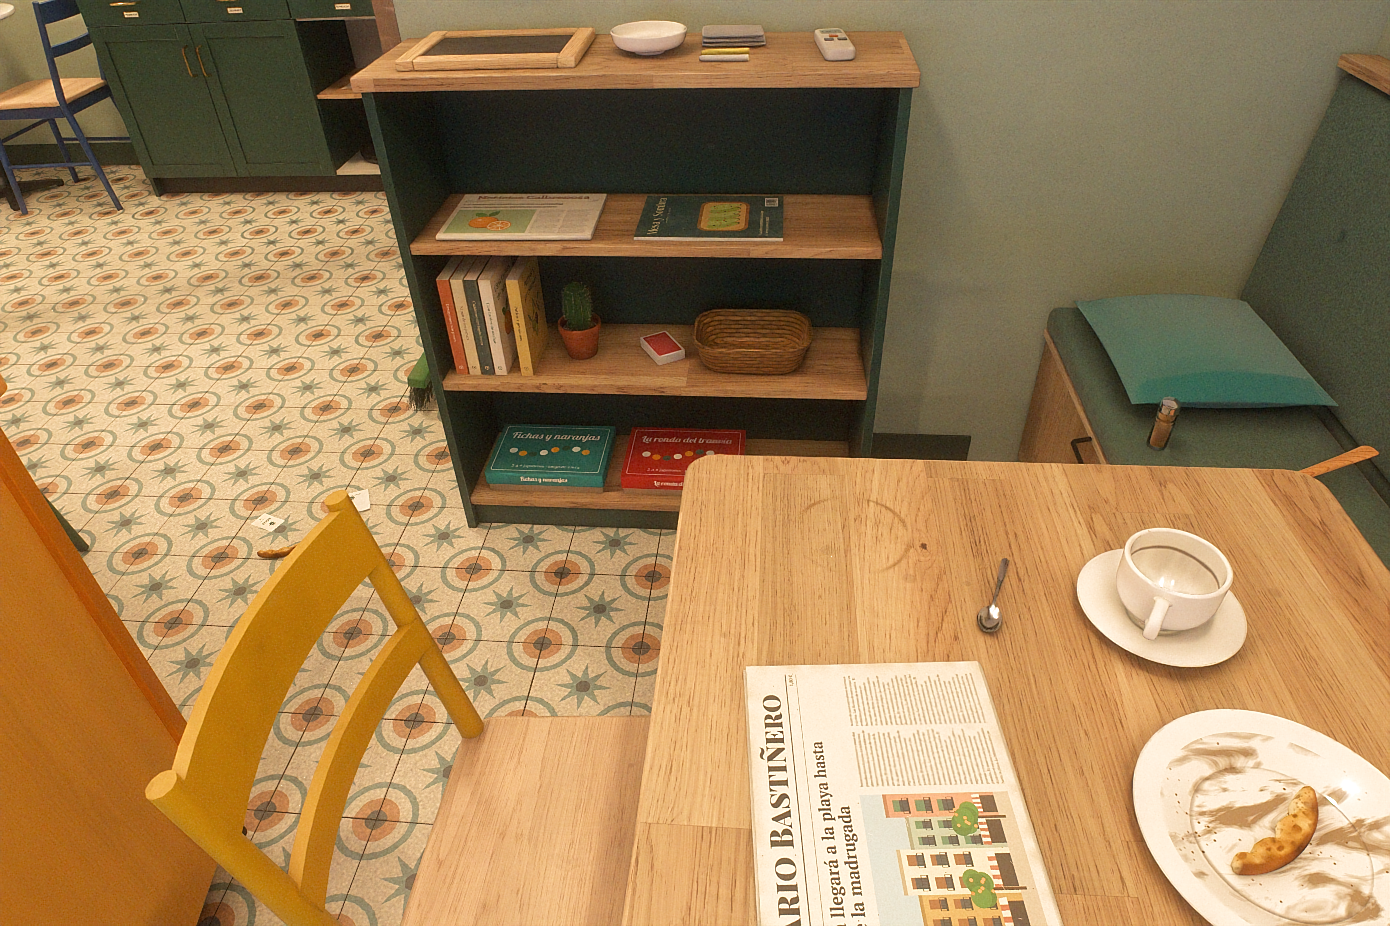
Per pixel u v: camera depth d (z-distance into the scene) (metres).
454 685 1.017
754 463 0.997
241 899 1.373
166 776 0.620
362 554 0.882
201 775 0.646
